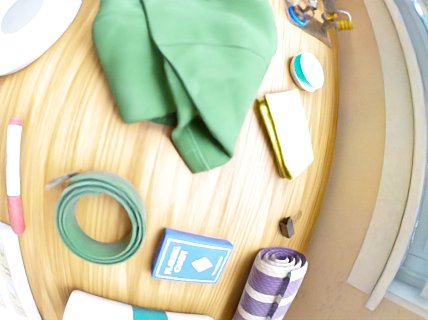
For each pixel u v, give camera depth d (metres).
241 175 0.216
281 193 0.244
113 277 0.166
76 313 0.103
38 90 0.120
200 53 0.125
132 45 0.119
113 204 0.164
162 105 0.153
